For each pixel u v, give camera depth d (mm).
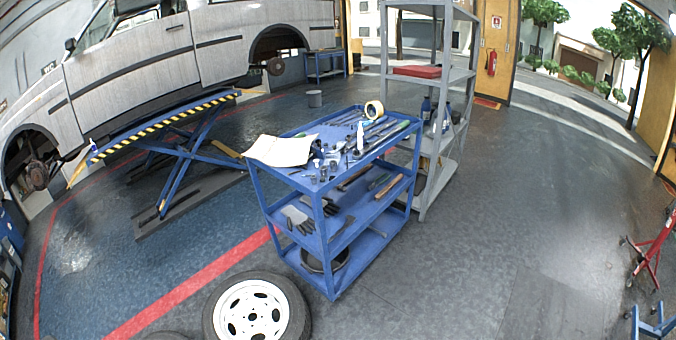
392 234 1462
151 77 1365
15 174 694
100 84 1035
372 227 1548
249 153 946
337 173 850
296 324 970
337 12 5940
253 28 1872
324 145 1030
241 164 2538
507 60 3878
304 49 5706
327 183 751
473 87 1724
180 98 1652
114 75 1104
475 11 3694
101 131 1181
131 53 1146
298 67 5815
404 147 1522
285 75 5618
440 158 2079
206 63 1688
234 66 1905
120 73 1139
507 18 3370
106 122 1199
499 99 4447
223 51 1757
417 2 976
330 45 2676
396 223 1596
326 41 2596
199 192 2169
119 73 1132
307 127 1203
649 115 2920
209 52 1663
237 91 1912
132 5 1453
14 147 626
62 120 846
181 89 1628
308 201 1254
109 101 1150
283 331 941
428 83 1195
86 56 844
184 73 1575
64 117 855
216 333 902
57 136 841
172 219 1826
